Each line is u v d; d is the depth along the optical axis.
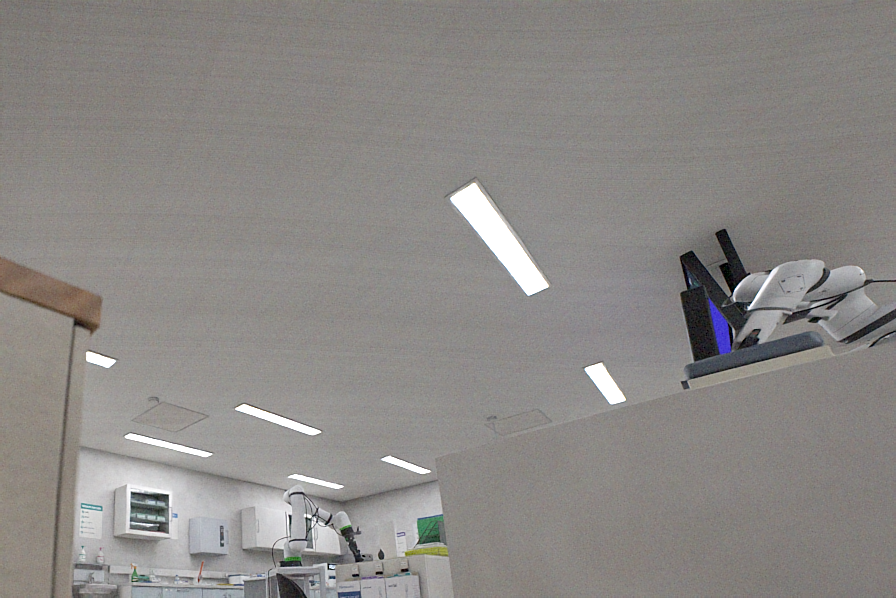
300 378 4.286
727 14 1.643
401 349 3.782
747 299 1.388
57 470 0.407
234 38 1.616
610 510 1.108
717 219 2.453
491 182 2.202
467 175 2.167
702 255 2.701
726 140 2.048
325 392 4.564
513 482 1.306
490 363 3.975
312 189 2.280
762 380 0.958
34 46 1.627
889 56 1.844
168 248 2.691
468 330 3.488
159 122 1.926
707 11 1.626
